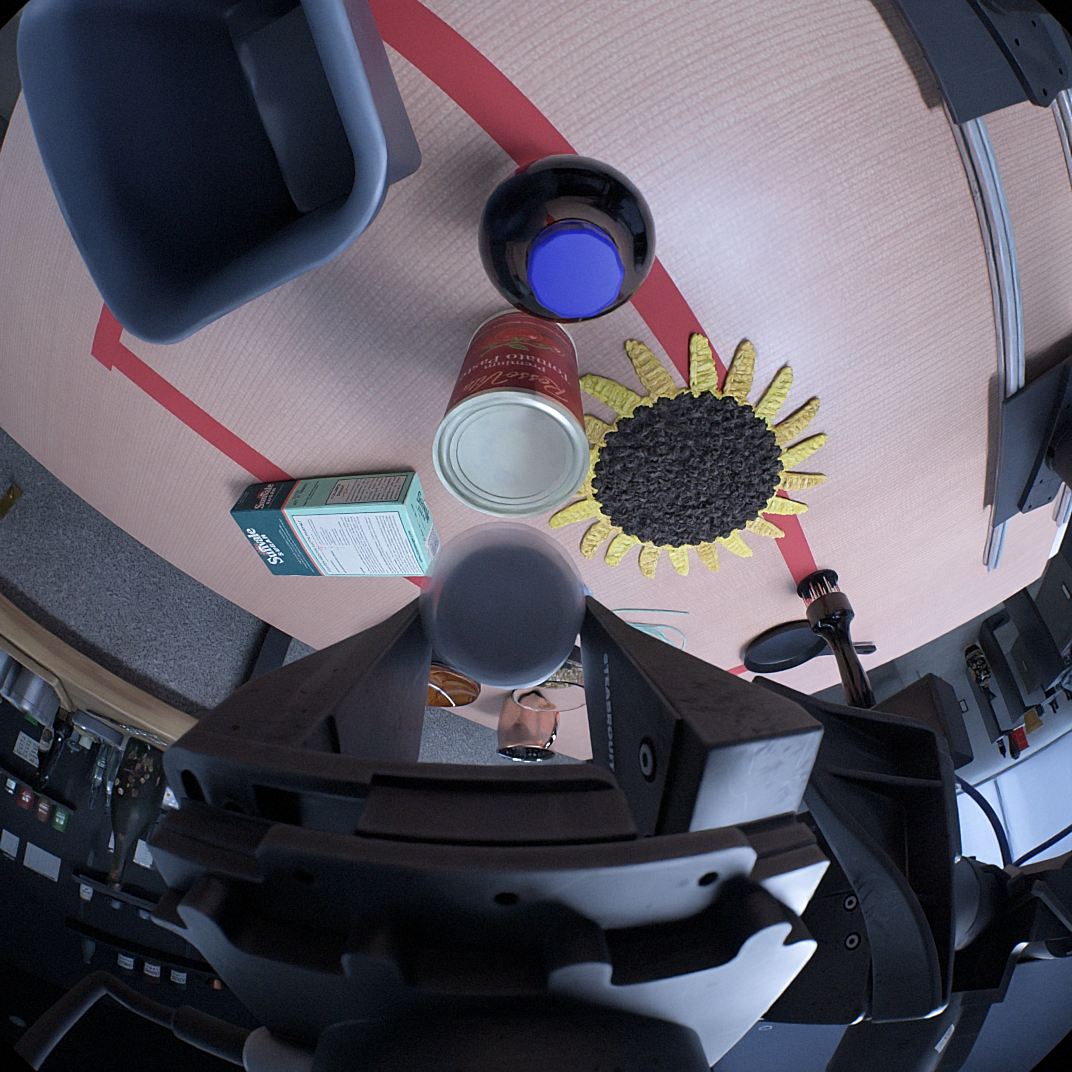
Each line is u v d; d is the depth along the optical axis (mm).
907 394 271
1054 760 1558
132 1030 552
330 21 58
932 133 127
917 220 175
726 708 61
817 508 366
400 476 340
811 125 151
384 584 465
